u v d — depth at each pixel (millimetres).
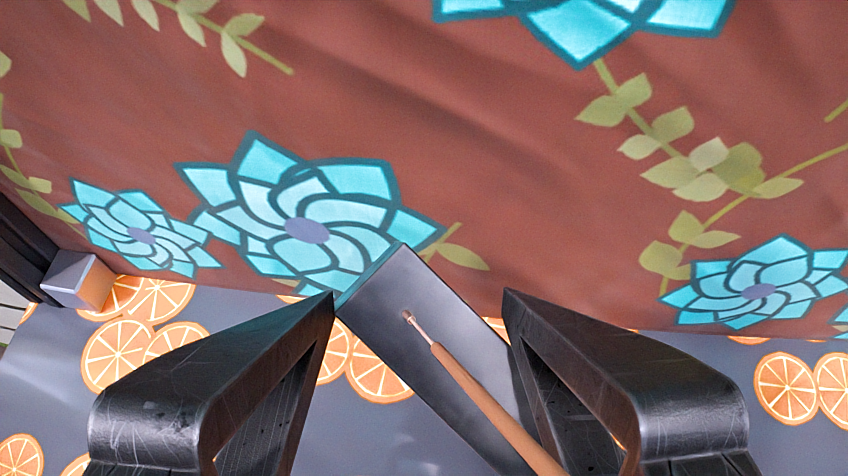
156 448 66
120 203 213
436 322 144
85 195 212
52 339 257
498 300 242
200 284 276
